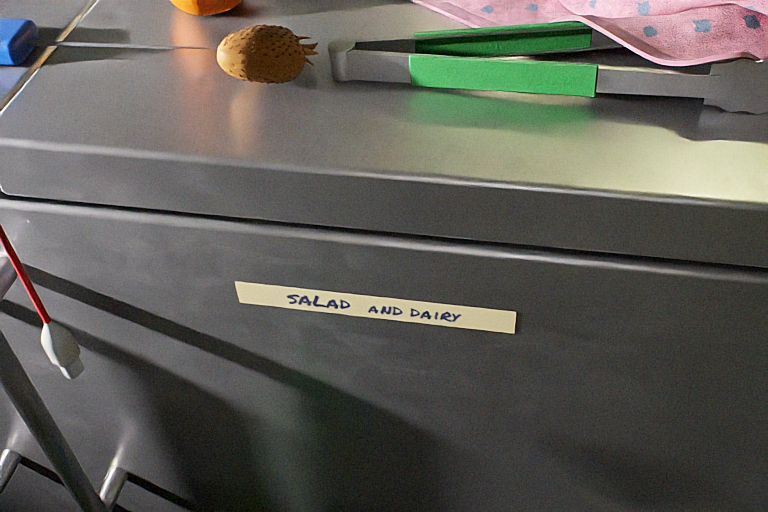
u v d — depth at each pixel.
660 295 0.423
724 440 0.498
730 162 0.390
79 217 0.465
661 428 0.501
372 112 0.432
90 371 0.577
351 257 0.446
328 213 0.422
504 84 0.431
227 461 0.631
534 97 0.434
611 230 0.395
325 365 0.520
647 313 0.434
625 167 0.391
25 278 0.420
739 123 0.411
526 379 0.492
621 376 0.474
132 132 0.429
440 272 0.441
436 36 0.446
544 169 0.393
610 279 0.422
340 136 0.419
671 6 0.437
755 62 0.396
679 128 0.410
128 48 0.489
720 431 0.493
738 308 0.419
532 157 0.400
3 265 0.498
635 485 0.550
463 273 0.439
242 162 0.410
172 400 0.584
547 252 0.422
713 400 0.474
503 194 0.392
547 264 0.423
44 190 0.450
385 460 0.587
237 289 0.482
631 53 0.459
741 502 0.541
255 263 0.464
